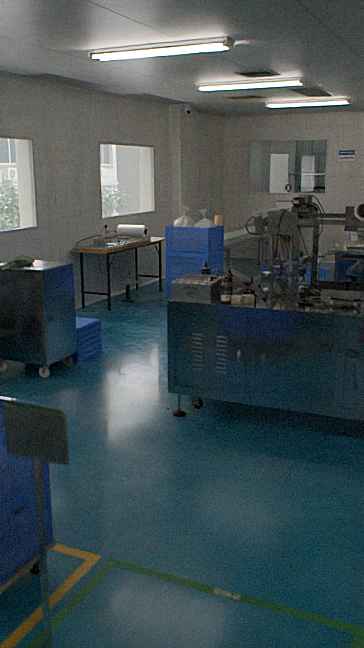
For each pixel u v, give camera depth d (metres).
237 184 12.749
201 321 4.446
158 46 5.272
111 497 3.529
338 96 9.266
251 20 4.487
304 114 11.933
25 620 2.568
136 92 8.591
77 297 8.421
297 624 2.533
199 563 2.931
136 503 3.463
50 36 4.966
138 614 2.598
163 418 4.644
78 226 8.295
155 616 2.585
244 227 11.037
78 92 8.030
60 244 7.969
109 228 9.003
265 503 3.452
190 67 6.528
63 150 7.851
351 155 11.739
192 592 2.730
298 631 2.495
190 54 5.792
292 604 2.650
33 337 5.477
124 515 3.343
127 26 4.643
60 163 7.819
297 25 4.656
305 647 2.411
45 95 7.436
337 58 6.066
